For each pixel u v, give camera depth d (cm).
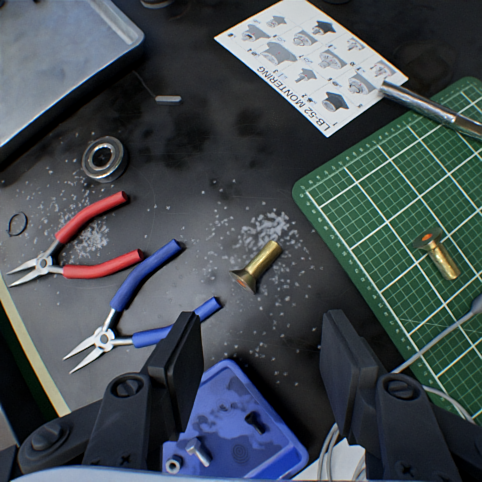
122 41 31.3
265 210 25.2
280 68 28.6
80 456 5.5
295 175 25.7
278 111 27.4
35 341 24.2
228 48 29.8
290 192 25.4
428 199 23.9
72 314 24.5
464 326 21.3
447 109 24.0
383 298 22.5
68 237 25.3
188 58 30.0
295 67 28.5
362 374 6.5
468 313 20.8
